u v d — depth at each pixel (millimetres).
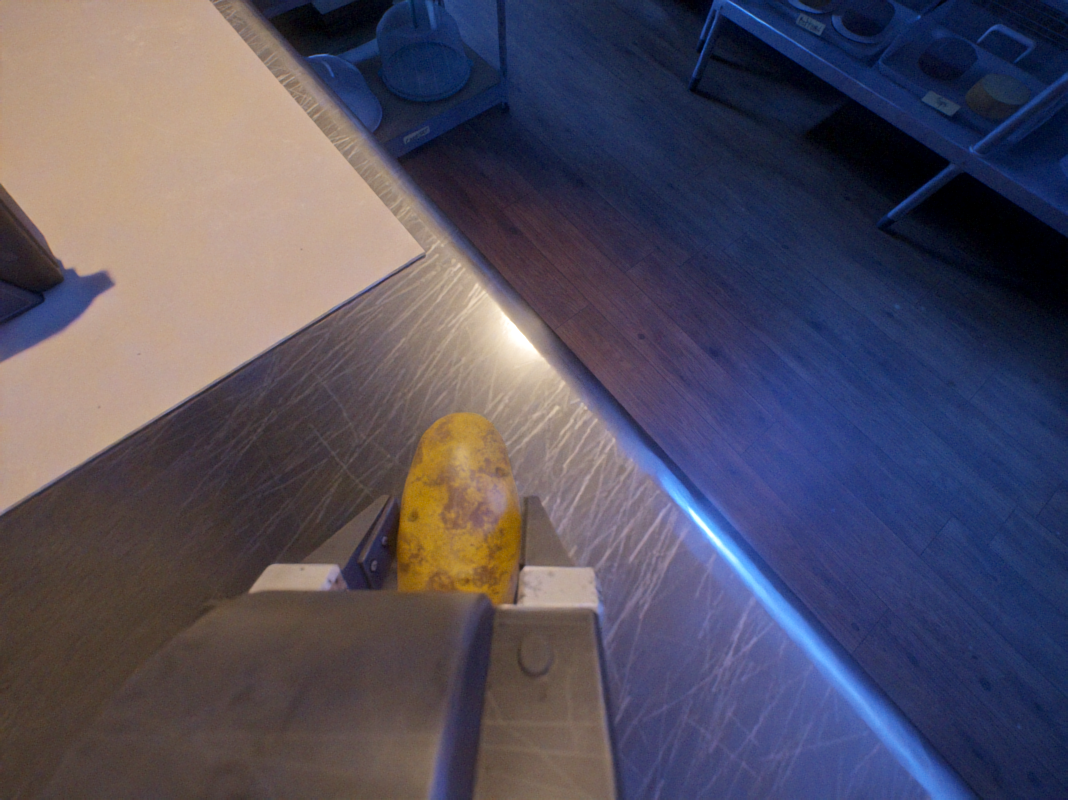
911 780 121
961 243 1289
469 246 194
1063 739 839
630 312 1188
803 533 976
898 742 125
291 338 170
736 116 1484
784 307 1199
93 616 134
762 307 1199
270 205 192
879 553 962
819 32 1161
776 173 1387
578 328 1168
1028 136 1042
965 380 1122
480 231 1288
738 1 1237
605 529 145
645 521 146
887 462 1039
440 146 1417
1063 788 811
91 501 147
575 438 156
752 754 123
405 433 157
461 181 1361
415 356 168
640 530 145
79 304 172
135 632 132
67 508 146
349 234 187
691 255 1263
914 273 1246
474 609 52
